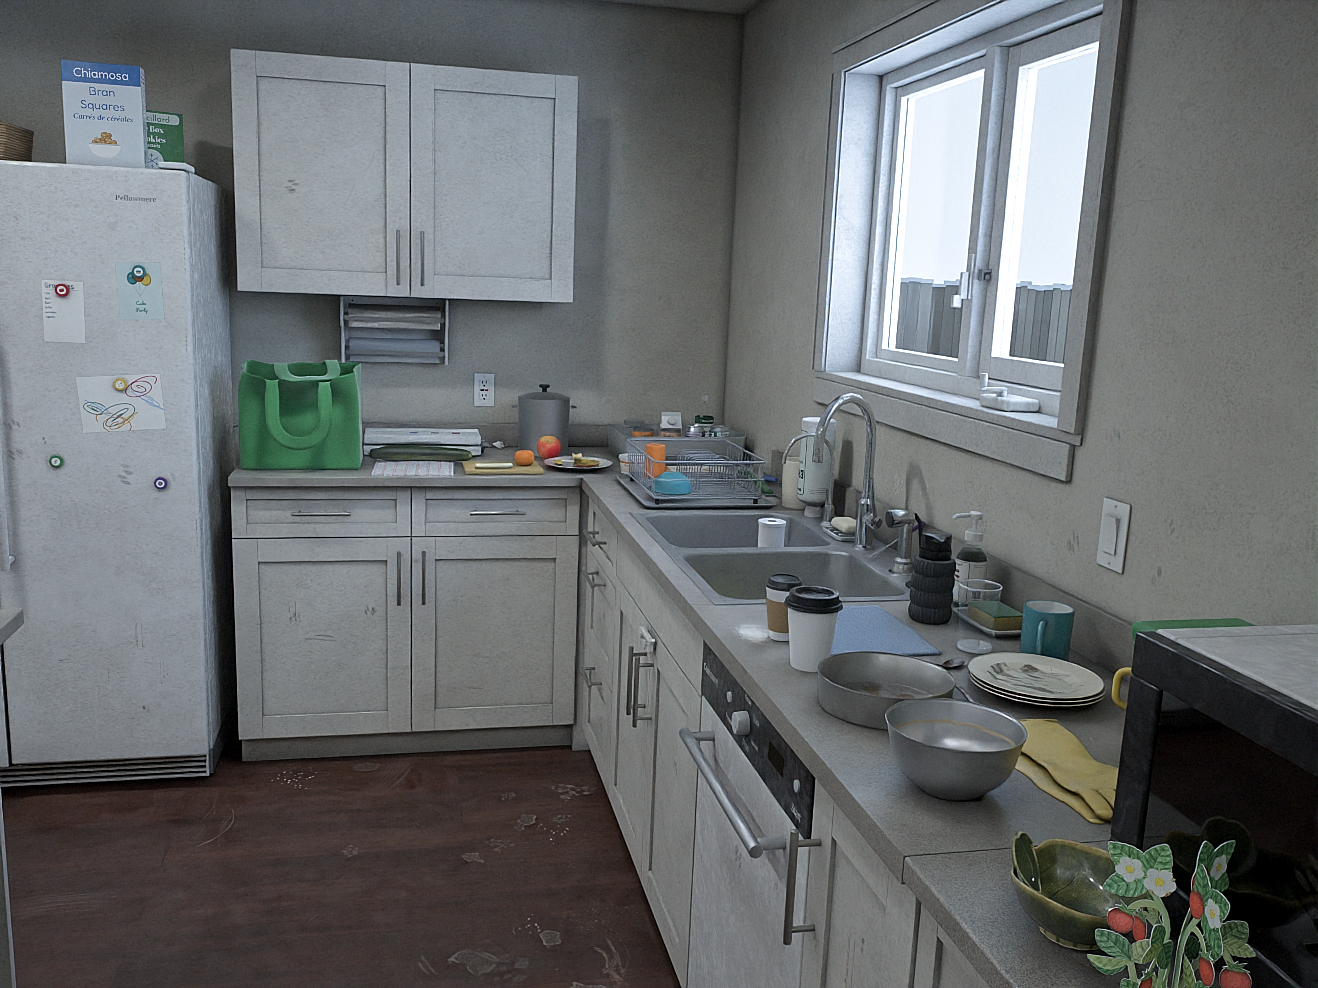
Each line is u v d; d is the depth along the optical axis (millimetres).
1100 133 1871
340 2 3608
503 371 3950
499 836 3088
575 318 3968
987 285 2528
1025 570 2126
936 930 1198
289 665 3399
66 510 3048
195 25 3532
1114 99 1835
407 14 3657
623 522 2827
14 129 3088
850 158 3034
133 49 3509
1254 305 1550
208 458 3279
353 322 3689
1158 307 1748
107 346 2989
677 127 3913
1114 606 1859
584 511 3514
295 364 3467
